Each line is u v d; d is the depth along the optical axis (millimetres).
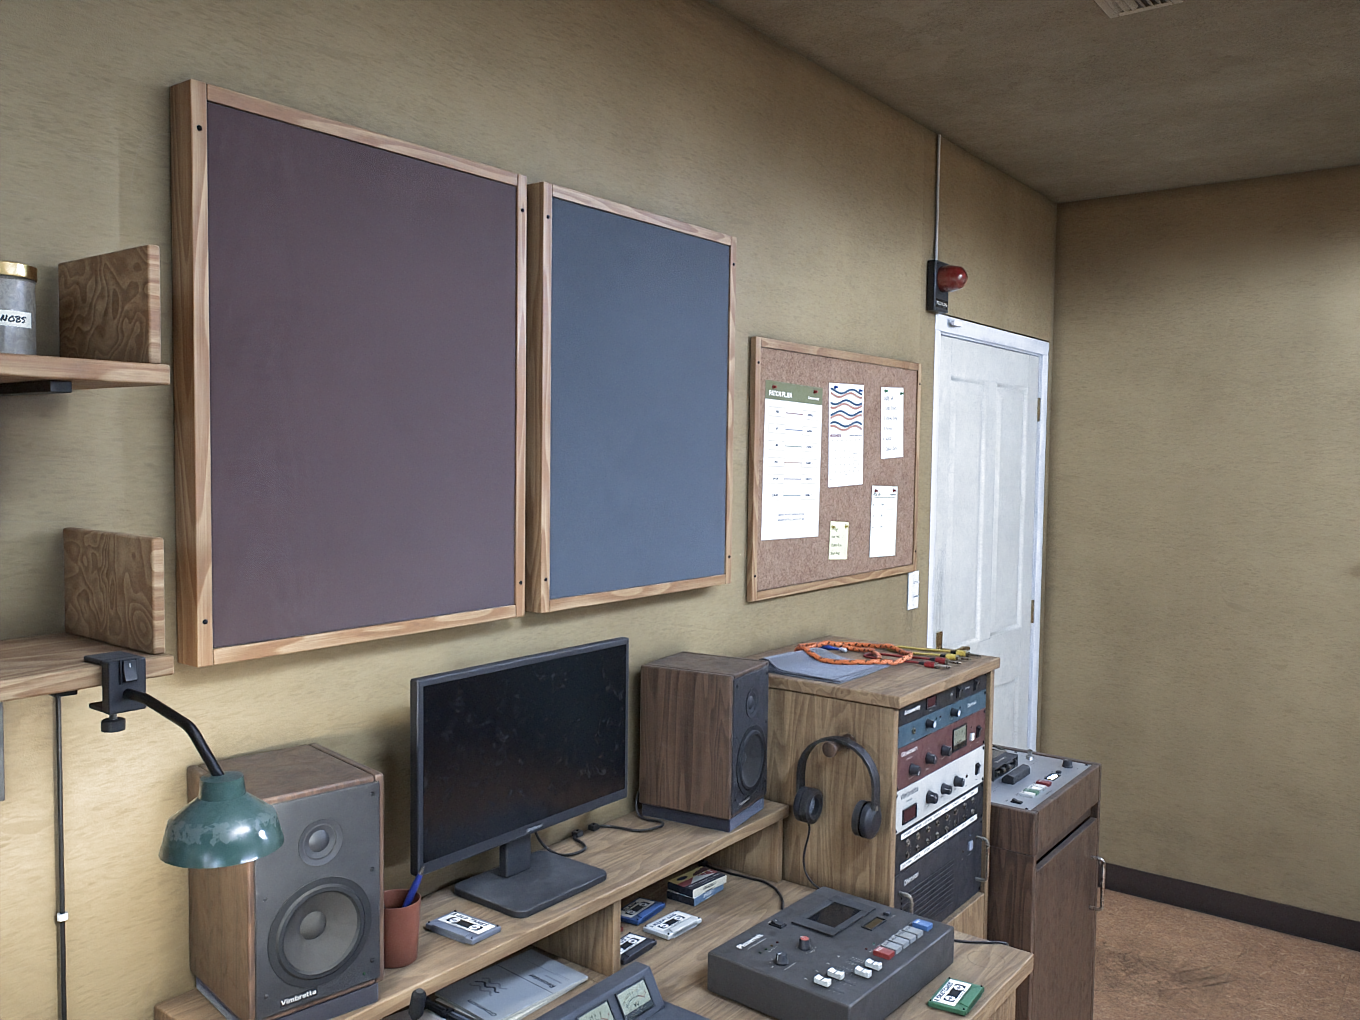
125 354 1207
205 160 1396
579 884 1826
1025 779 2840
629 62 2132
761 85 2505
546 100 1955
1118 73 2731
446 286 1726
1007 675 3994
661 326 2167
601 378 2031
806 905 2005
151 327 1175
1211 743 3887
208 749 1075
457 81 1790
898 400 3107
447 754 1679
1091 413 4101
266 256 1475
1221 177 3734
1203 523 3877
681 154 2277
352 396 1594
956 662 2466
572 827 2098
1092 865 2954
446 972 1546
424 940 1640
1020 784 2797
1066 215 4131
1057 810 2690
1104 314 4059
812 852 2285
